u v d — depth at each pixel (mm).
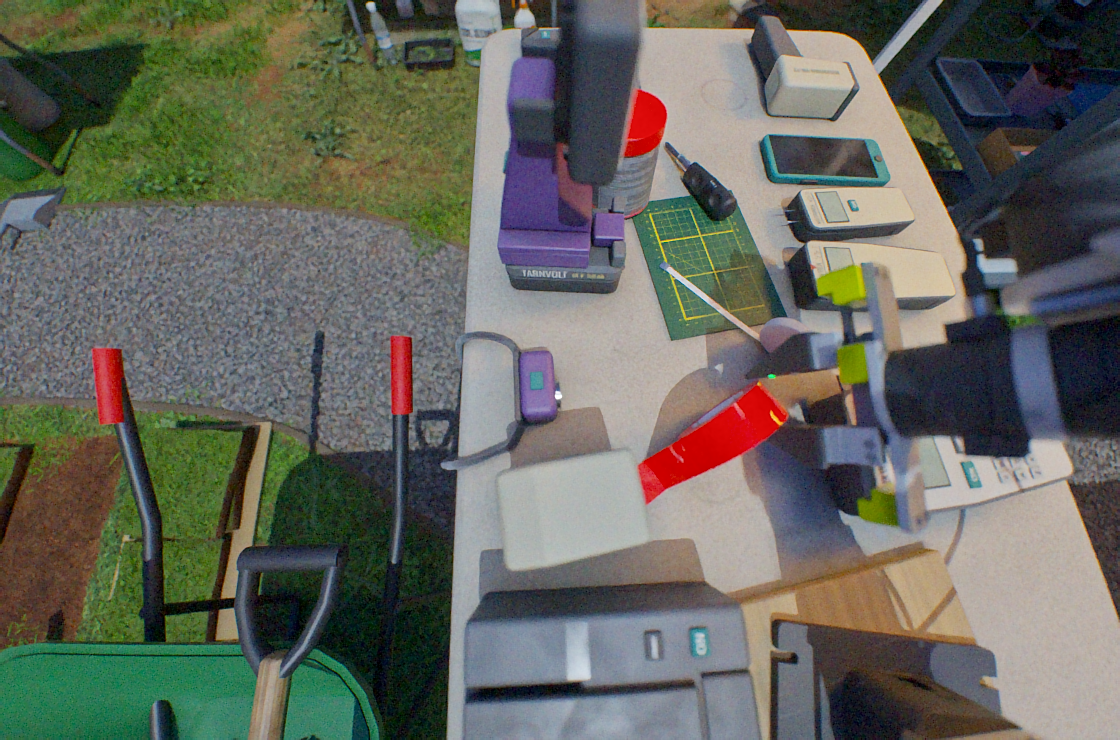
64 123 1445
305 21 1676
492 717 195
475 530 292
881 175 408
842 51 500
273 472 1008
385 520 976
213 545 905
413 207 1316
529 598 254
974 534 295
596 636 214
